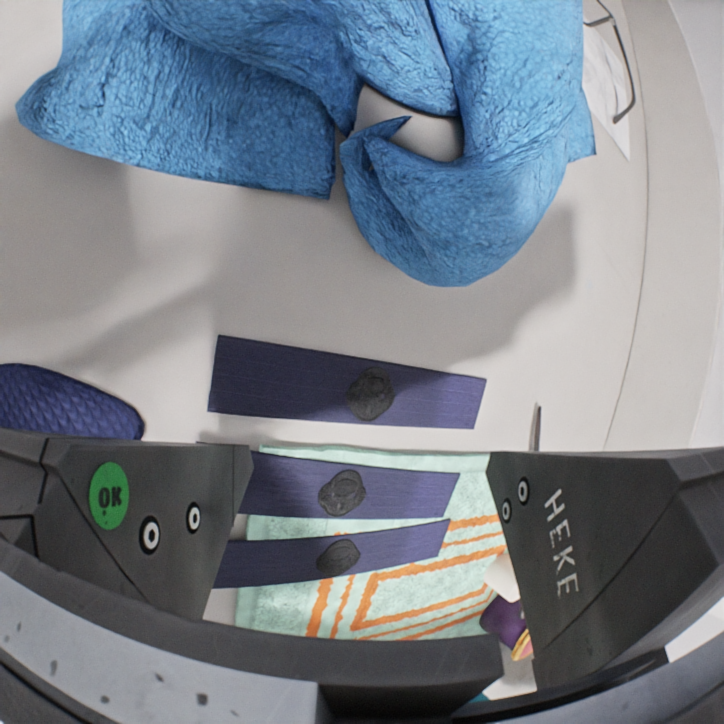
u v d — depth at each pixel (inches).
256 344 5.82
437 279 5.71
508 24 2.79
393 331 7.15
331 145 5.48
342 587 7.77
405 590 8.94
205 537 3.45
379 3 3.00
